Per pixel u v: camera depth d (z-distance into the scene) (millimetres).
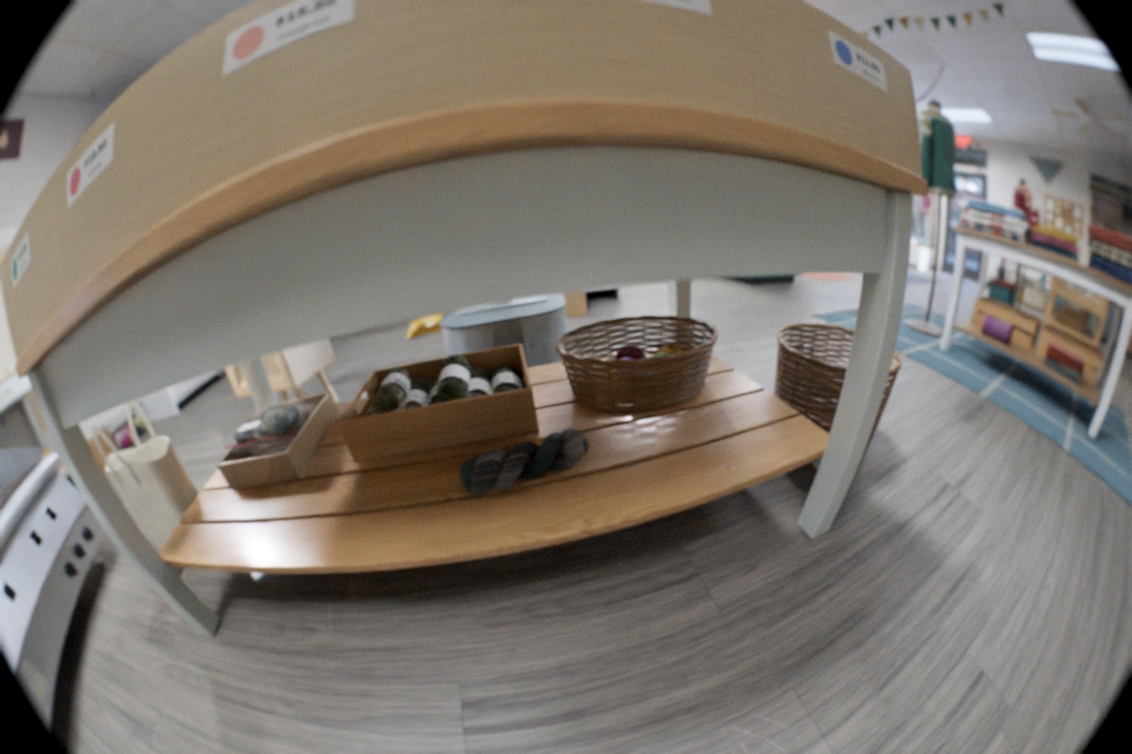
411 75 167
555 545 673
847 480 515
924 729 161
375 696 365
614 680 409
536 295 283
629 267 290
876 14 1152
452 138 189
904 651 299
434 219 239
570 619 518
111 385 181
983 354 1163
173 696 189
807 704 298
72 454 161
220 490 540
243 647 373
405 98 174
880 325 386
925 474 629
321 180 179
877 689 268
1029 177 1683
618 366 664
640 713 354
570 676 422
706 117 214
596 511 496
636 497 513
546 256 271
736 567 565
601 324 904
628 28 178
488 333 1151
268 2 92
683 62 197
